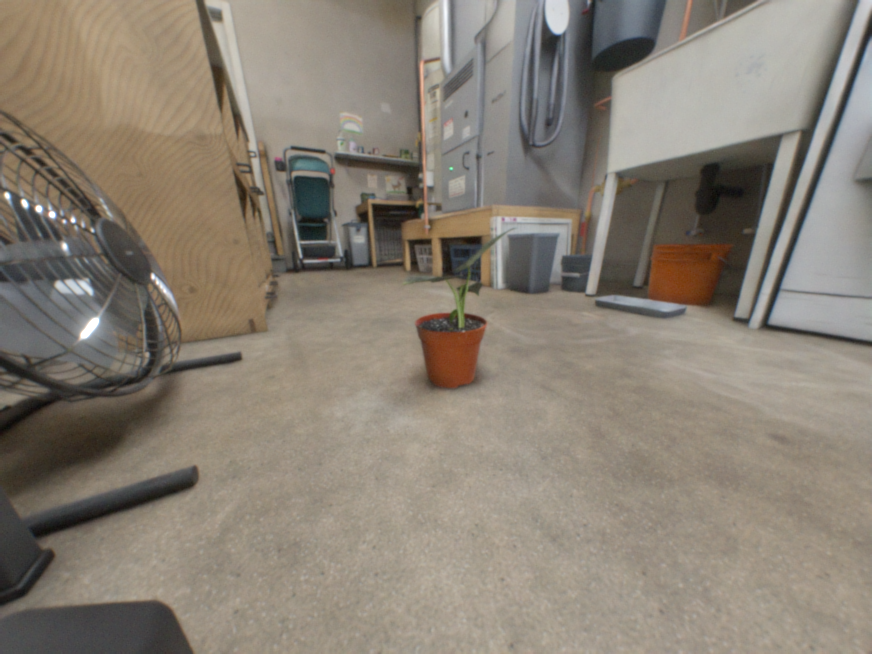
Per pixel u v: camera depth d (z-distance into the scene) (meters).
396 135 3.539
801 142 0.814
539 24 1.297
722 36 0.792
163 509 0.287
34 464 0.351
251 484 0.315
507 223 1.527
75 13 0.564
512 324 0.901
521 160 1.533
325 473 0.328
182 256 0.740
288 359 0.661
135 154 0.653
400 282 1.940
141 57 0.619
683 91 0.889
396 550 0.244
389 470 0.330
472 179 1.727
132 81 0.622
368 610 0.204
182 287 0.756
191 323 0.786
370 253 3.735
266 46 2.754
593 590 0.213
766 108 0.753
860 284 0.654
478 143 1.654
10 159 0.572
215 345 0.766
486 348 0.702
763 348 0.664
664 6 1.234
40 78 0.564
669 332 0.792
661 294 1.157
